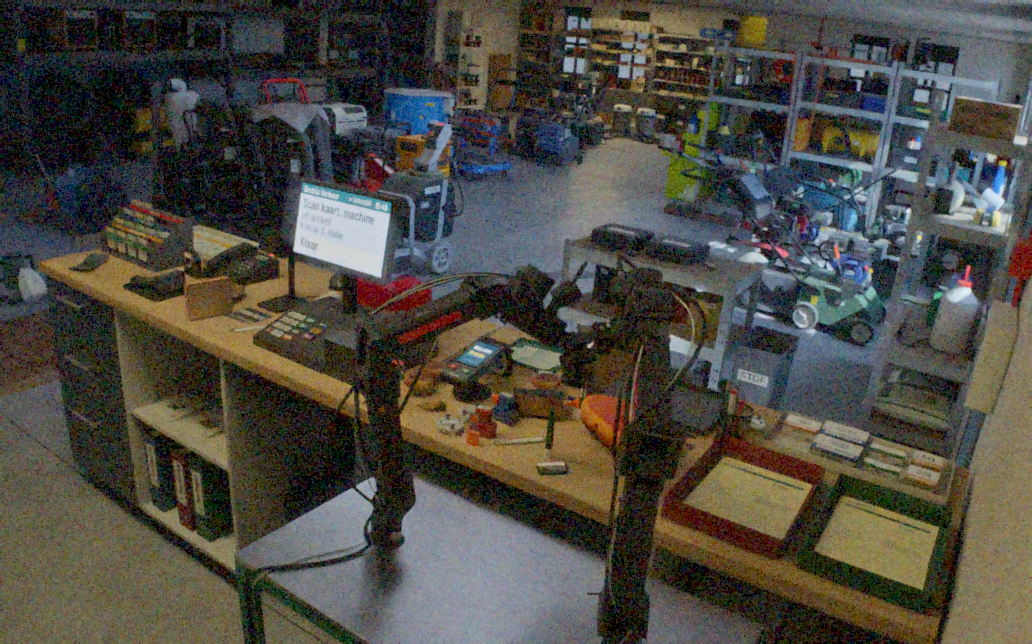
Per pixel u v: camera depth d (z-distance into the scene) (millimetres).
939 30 12910
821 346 5239
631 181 10557
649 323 1242
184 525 2664
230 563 2514
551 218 8094
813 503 1639
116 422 2686
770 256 6397
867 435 1861
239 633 2371
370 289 2528
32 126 8368
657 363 1202
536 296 1474
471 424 1806
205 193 7167
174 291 2505
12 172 8458
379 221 2083
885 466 1745
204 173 7091
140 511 2903
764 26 8585
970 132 3412
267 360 2094
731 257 7246
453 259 6435
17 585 2424
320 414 2021
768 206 5791
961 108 3406
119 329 2509
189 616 2411
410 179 5857
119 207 6343
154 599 2462
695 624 1375
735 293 3669
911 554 1468
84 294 2586
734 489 1662
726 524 1477
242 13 9968
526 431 1852
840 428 1888
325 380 2013
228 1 9728
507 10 16949
